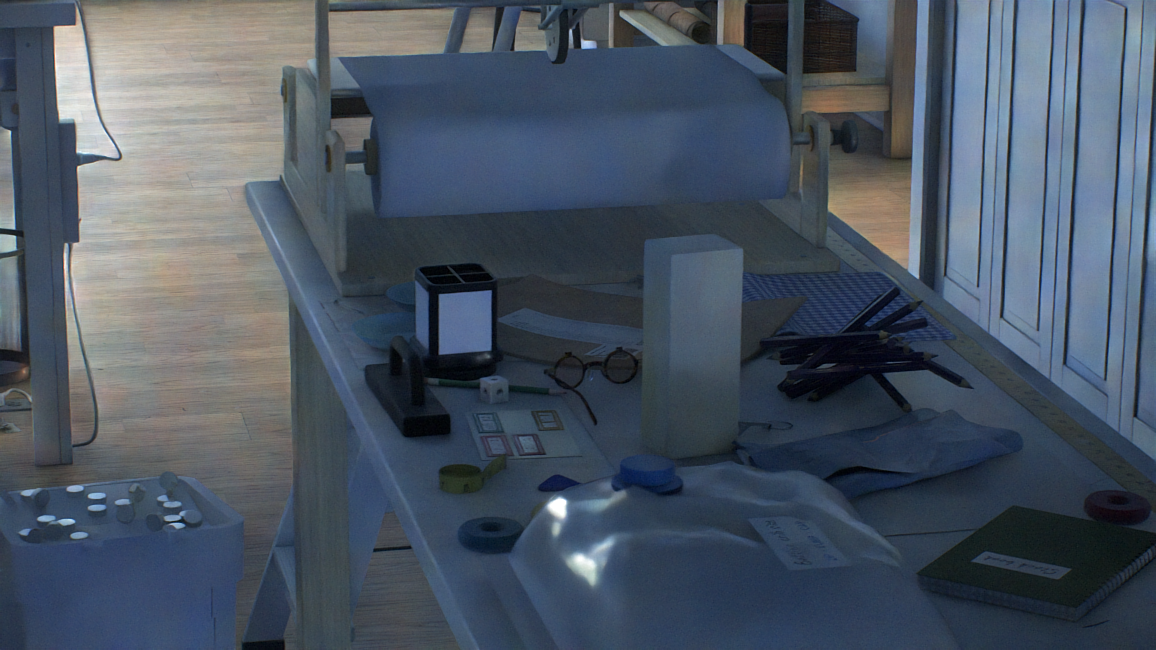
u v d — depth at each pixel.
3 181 8.077
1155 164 5.218
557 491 2.759
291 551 4.636
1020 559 2.540
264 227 3.825
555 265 3.530
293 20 10.679
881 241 7.458
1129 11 5.304
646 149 3.515
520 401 3.039
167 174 8.172
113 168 8.244
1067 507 2.717
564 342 3.236
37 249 5.545
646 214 3.791
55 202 5.528
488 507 2.713
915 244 6.435
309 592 4.090
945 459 2.780
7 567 3.648
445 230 3.700
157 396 6.112
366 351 3.211
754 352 3.193
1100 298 5.504
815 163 3.597
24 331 6.393
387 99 3.562
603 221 3.752
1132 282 5.344
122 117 8.943
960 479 2.795
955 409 3.015
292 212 3.857
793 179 3.714
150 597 3.649
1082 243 5.578
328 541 4.076
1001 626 2.428
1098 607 2.471
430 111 3.517
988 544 2.577
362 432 2.986
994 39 5.981
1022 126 5.857
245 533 5.292
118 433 5.864
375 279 3.461
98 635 3.642
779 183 3.571
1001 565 2.525
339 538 4.079
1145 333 5.303
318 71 3.543
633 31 9.574
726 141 3.536
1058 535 2.600
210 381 6.220
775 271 3.551
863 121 8.943
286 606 4.697
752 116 3.553
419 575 5.088
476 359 3.104
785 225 3.736
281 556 4.610
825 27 8.435
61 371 5.619
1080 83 5.554
